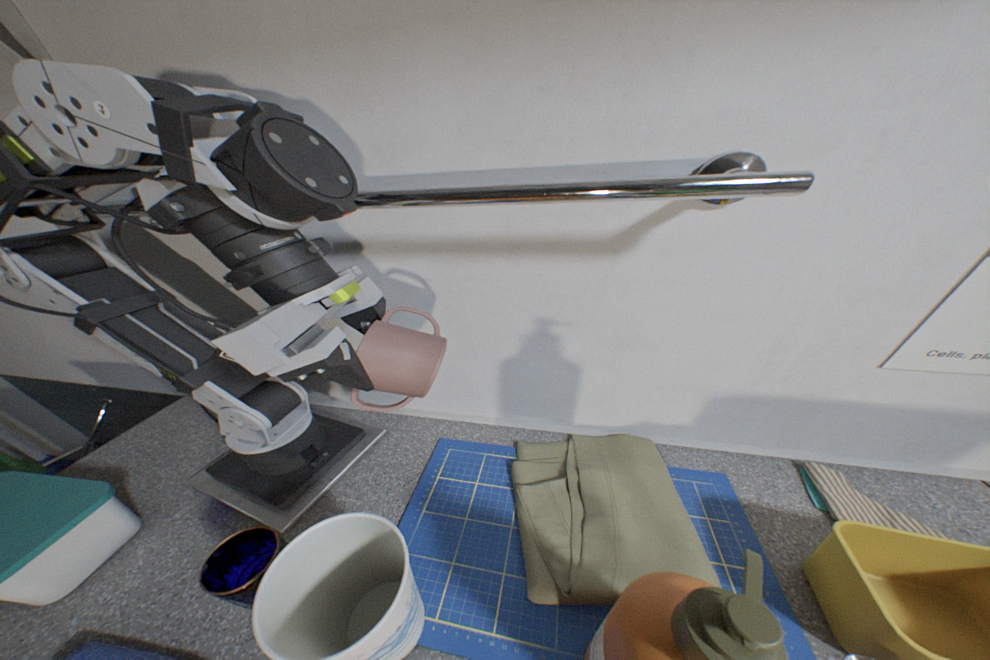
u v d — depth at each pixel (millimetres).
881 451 404
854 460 416
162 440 517
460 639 278
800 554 325
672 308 339
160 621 303
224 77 286
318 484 419
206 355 354
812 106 224
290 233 226
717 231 285
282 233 221
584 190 221
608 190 218
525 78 245
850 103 220
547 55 235
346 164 208
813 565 297
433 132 280
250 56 272
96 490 348
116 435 910
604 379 420
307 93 281
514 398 479
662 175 267
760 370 365
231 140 166
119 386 715
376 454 469
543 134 265
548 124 260
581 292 348
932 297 284
